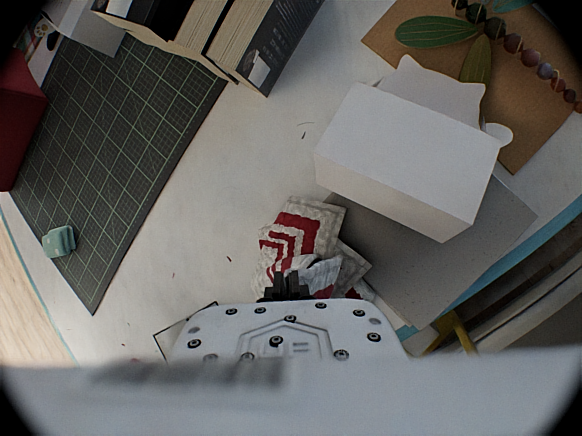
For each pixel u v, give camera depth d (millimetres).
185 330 130
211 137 450
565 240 1014
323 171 307
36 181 601
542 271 1051
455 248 342
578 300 850
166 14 325
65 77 547
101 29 445
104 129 517
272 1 294
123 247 524
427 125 273
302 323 128
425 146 268
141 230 511
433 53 340
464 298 357
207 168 457
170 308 505
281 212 394
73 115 544
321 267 263
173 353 114
